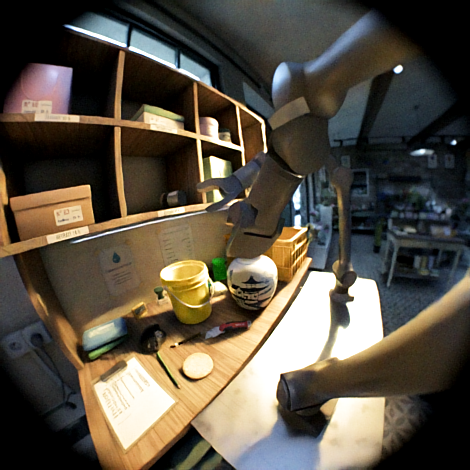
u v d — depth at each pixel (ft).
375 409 0.462
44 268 1.023
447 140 6.028
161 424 0.608
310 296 1.847
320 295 1.820
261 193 0.740
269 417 0.617
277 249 2.413
